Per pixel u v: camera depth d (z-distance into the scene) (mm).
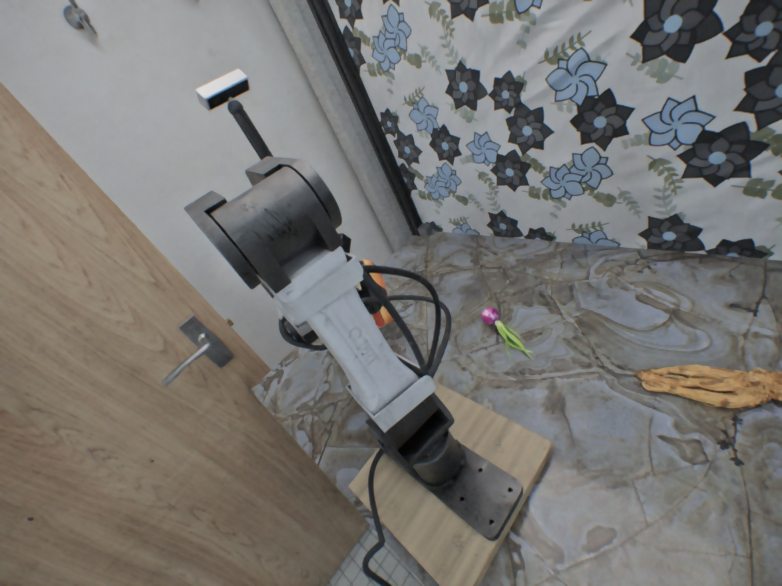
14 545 687
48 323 662
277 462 1038
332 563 1259
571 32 488
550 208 695
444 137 753
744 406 391
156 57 841
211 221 243
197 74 902
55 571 737
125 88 813
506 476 414
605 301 573
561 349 540
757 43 385
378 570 1233
